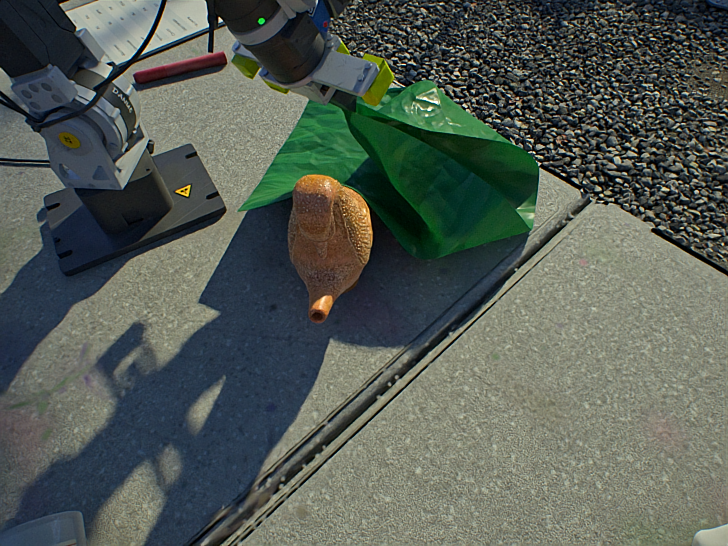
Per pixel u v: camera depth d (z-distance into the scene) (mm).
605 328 453
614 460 386
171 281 503
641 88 1873
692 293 471
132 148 510
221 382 436
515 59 2038
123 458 401
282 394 428
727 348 437
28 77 400
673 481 375
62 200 564
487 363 437
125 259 522
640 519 361
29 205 575
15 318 484
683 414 404
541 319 461
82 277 510
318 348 452
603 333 450
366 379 433
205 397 429
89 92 423
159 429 414
